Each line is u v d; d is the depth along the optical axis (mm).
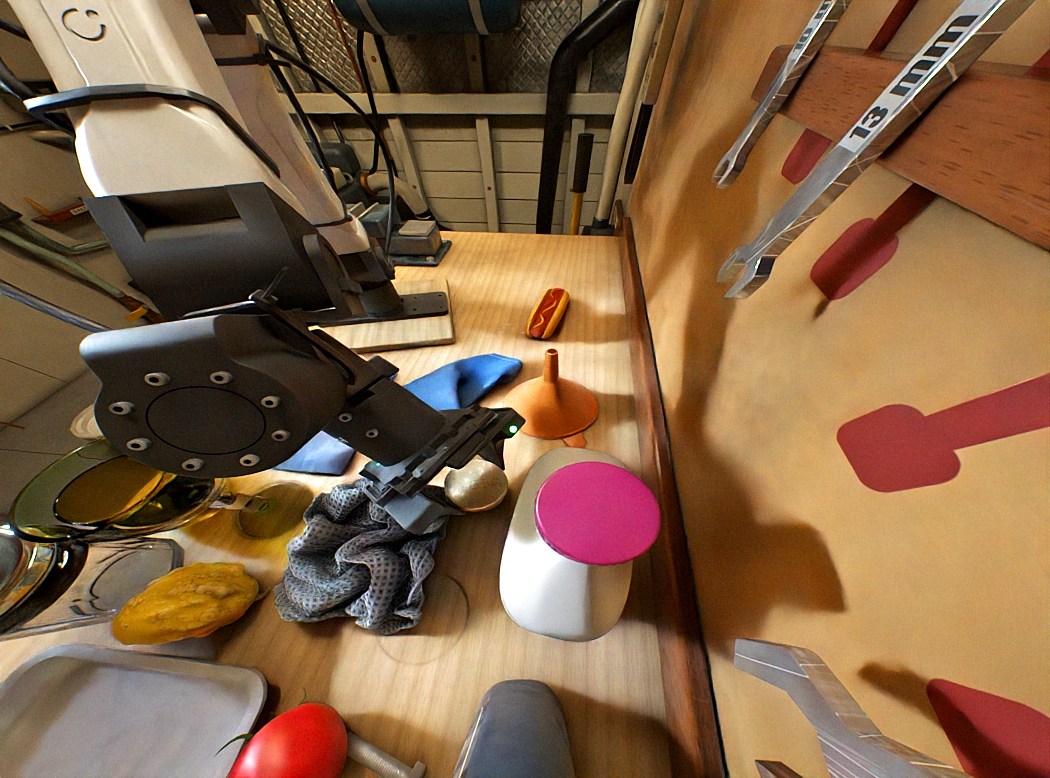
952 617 81
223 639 256
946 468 86
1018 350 75
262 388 107
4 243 1353
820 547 122
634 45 541
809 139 152
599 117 1230
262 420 110
